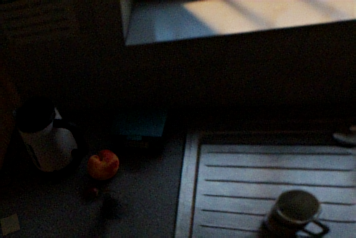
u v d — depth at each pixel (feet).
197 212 2.708
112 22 2.452
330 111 2.619
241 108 2.896
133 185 2.989
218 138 2.868
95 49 2.724
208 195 2.722
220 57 2.510
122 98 3.200
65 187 3.241
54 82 3.219
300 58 2.359
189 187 2.789
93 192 2.996
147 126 2.850
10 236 3.256
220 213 2.640
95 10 2.394
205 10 2.417
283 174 2.580
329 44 2.213
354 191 2.366
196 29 2.382
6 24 2.700
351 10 2.016
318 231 2.354
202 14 2.413
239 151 2.763
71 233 3.031
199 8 2.444
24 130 2.763
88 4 2.363
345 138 2.482
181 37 2.403
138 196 2.932
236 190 2.662
